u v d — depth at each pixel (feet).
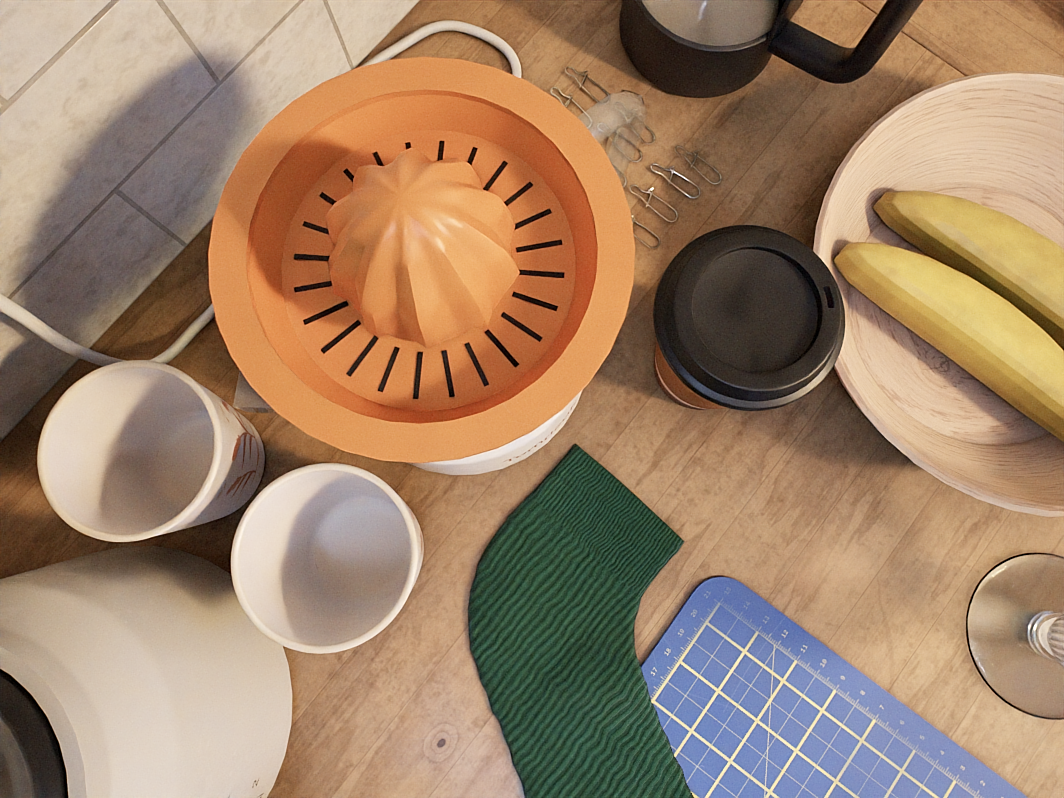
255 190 0.872
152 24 1.040
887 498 1.359
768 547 1.341
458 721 1.283
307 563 1.273
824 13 1.531
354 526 1.314
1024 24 1.532
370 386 0.889
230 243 0.860
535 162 0.930
